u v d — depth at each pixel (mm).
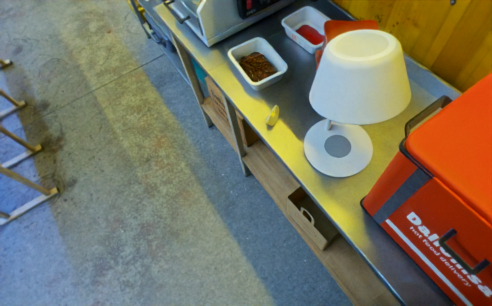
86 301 1524
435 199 476
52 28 2616
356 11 999
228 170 1818
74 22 2633
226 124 1677
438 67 865
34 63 2416
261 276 1516
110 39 2485
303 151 842
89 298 1529
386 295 1212
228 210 1696
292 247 1572
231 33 1074
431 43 832
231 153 1873
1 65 2396
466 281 545
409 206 564
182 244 1624
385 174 583
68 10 2724
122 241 1658
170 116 2050
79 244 1669
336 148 817
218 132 1956
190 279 1535
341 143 823
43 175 1903
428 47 847
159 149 1929
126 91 2192
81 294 1542
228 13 1003
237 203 1712
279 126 889
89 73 2312
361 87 509
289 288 1480
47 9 2757
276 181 1488
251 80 964
